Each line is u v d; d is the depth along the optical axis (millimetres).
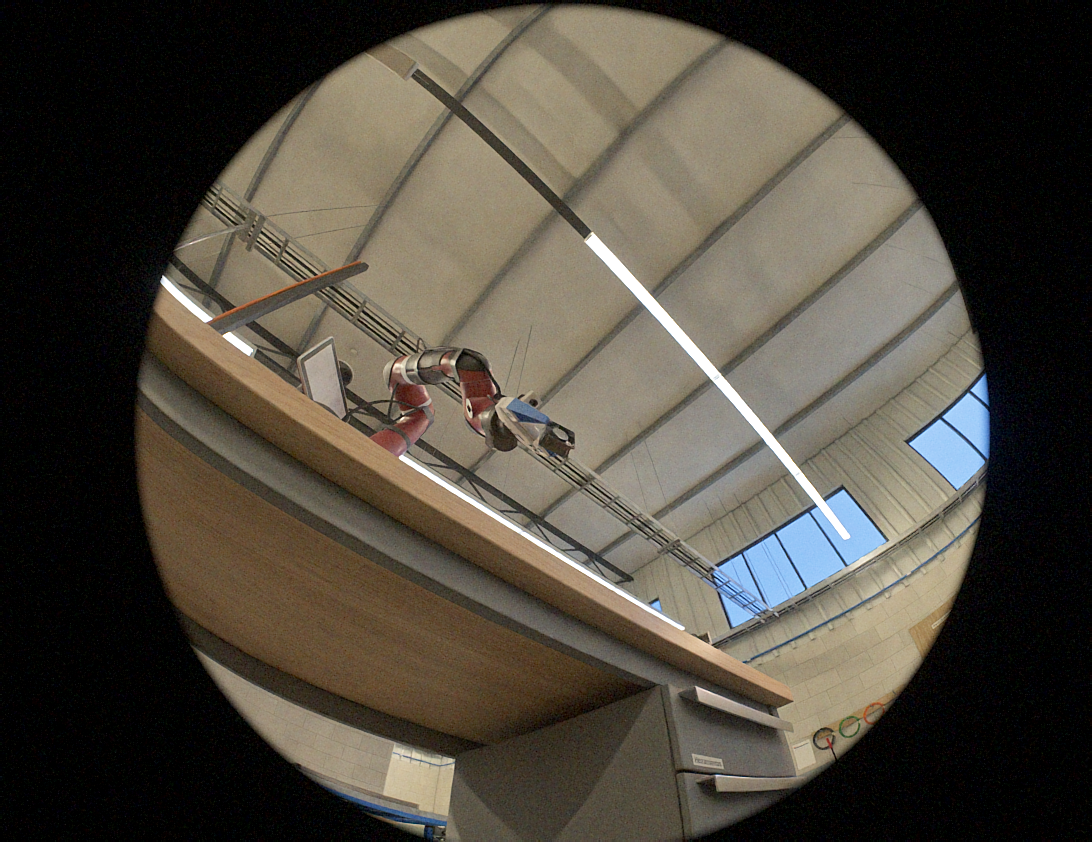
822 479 5193
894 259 3931
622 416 5147
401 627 565
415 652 610
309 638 600
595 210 3783
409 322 4420
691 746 495
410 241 3923
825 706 3482
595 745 574
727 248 3970
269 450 363
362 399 4856
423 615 543
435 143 3411
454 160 3505
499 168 3558
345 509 389
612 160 3522
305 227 3786
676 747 482
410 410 1161
